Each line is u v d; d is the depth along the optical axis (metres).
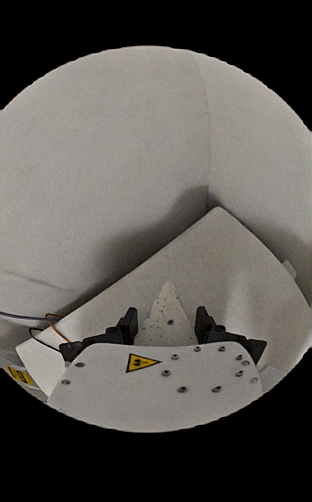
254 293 0.175
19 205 0.131
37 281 0.222
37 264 0.203
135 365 0.055
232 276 0.198
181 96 0.142
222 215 0.254
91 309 0.212
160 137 0.189
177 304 0.134
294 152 0.095
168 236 0.397
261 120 0.110
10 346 0.262
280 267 0.179
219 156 0.259
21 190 0.123
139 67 0.075
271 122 0.095
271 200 0.208
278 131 0.096
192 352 0.065
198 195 0.354
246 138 0.170
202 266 0.217
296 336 0.093
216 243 0.230
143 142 0.182
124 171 0.201
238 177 0.254
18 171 0.105
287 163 0.125
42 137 0.100
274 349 0.108
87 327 0.197
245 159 0.207
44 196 0.151
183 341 0.115
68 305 0.333
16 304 0.209
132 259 0.367
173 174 0.259
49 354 0.169
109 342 0.087
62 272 0.252
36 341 0.184
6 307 0.189
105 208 0.225
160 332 0.123
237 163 0.231
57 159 0.132
